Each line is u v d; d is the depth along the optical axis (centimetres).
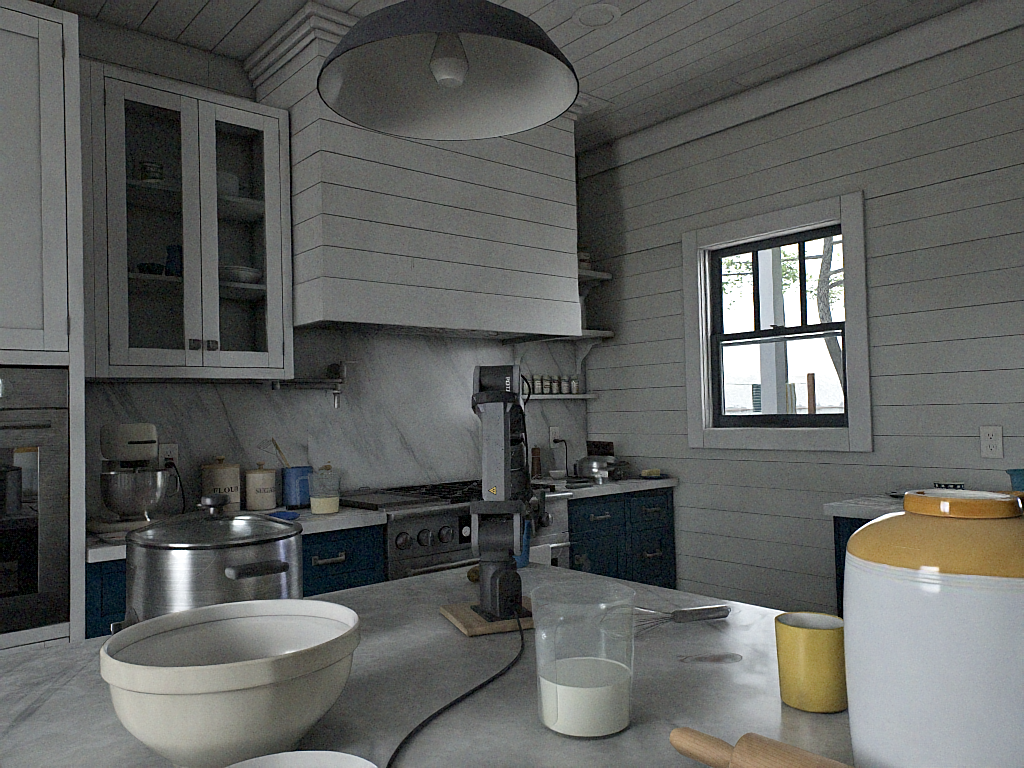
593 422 437.2
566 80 115.8
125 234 258.0
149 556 109.2
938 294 300.0
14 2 215.8
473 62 124.3
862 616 68.8
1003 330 283.6
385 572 284.7
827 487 333.3
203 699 72.3
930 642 63.2
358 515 276.2
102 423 279.4
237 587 108.5
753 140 360.6
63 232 220.6
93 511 276.5
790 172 346.5
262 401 317.7
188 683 71.6
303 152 290.0
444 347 378.0
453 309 314.6
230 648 94.9
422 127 131.3
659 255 401.8
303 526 260.3
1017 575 61.1
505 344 399.9
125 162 259.1
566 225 359.5
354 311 285.2
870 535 70.2
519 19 102.1
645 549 378.6
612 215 426.5
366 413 348.6
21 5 216.8
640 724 87.3
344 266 284.0
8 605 208.5
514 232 338.5
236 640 95.3
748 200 362.9
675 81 349.8
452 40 112.7
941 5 291.8
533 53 117.6
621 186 421.6
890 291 313.5
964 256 293.3
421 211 307.1
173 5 277.0
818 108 336.9
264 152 290.3
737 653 111.5
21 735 89.9
